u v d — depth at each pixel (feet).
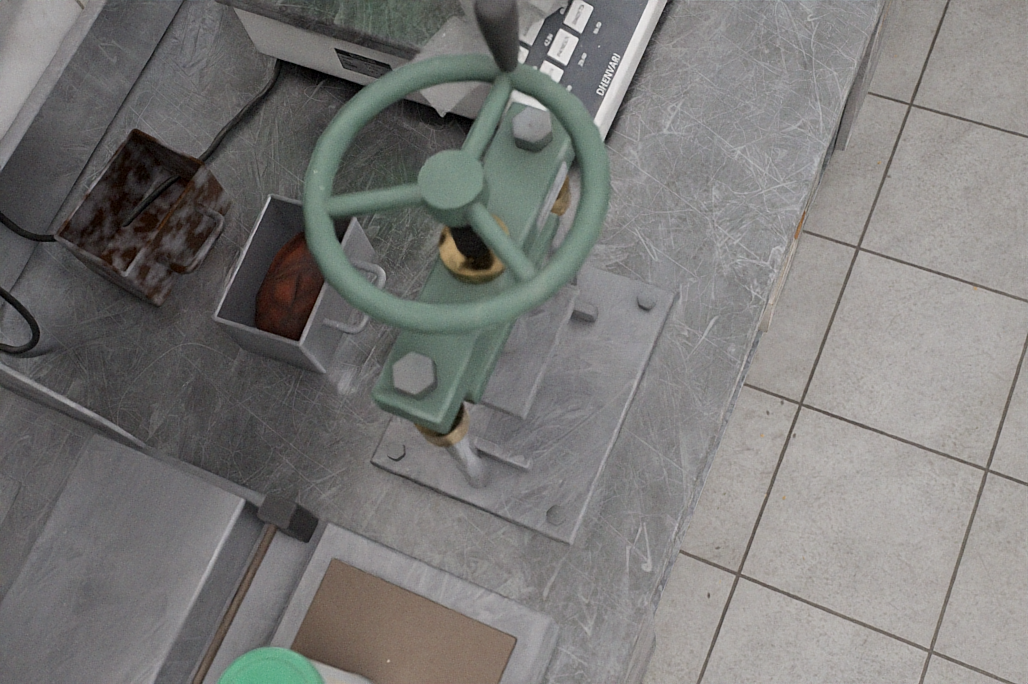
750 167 3.488
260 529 3.071
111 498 2.976
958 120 6.685
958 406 6.096
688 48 3.667
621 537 3.144
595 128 2.245
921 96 6.773
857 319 6.343
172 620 2.839
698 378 3.274
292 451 3.367
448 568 3.180
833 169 6.685
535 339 2.983
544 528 3.142
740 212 3.439
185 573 2.877
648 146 3.562
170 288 3.596
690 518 5.605
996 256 6.361
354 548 2.941
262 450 3.381
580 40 3.467
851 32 3.605
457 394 2.458
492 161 2.615
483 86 3.384
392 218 3.597
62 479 3.215
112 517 2.957
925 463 6.014
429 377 2.402
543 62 3.413
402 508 3.260
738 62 3.623
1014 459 5.959
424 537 3.221
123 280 3.447
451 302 2.504
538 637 2.798
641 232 3.461
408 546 3.218
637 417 3.259
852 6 3.638
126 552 2.918
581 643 3.059
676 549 5.561
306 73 3.839
